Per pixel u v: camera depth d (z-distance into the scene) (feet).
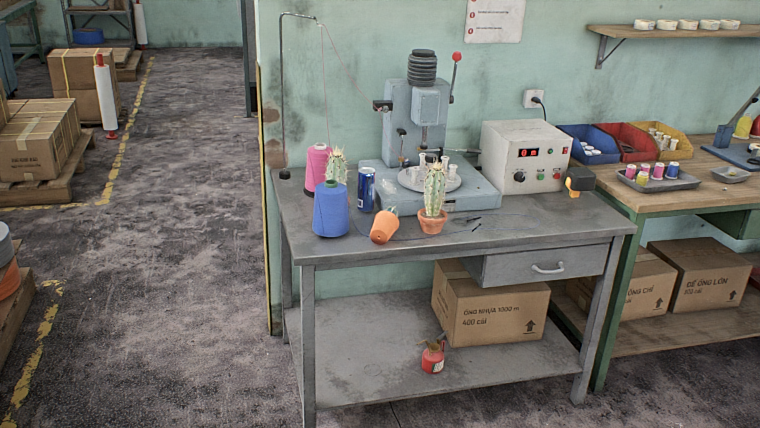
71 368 8.158
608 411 7.797
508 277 6.676
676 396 8.091
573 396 7.860
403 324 8.292
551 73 8.223
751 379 8.451
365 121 7.867
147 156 15.173
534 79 8.199
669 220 9.877
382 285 9.041
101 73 15.394
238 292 9.921
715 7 8.403
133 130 16.892
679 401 8.008
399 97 7.088
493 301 7.662
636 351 7.953
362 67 7.552
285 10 7.042
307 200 6.991
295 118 7.622
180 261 10.726
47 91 20.069
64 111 13.919
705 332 8.376
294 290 8.703
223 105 19.356
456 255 6.385
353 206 6.891
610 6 8.014
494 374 7.446
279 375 8.181
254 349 8.647
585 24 8.037
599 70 8.383
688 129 9.186
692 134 9.208
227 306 9.560
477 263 6.707
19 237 11.287
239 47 27.617
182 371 8.183
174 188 13.503
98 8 24.911
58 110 13.988
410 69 6.987
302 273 6.006
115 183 13.632
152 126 17.257
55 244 11.103
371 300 8.781
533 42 7.966
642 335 8.263
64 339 8.695
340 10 7.193
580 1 7.881
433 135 7.395
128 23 24.990
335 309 8.550
